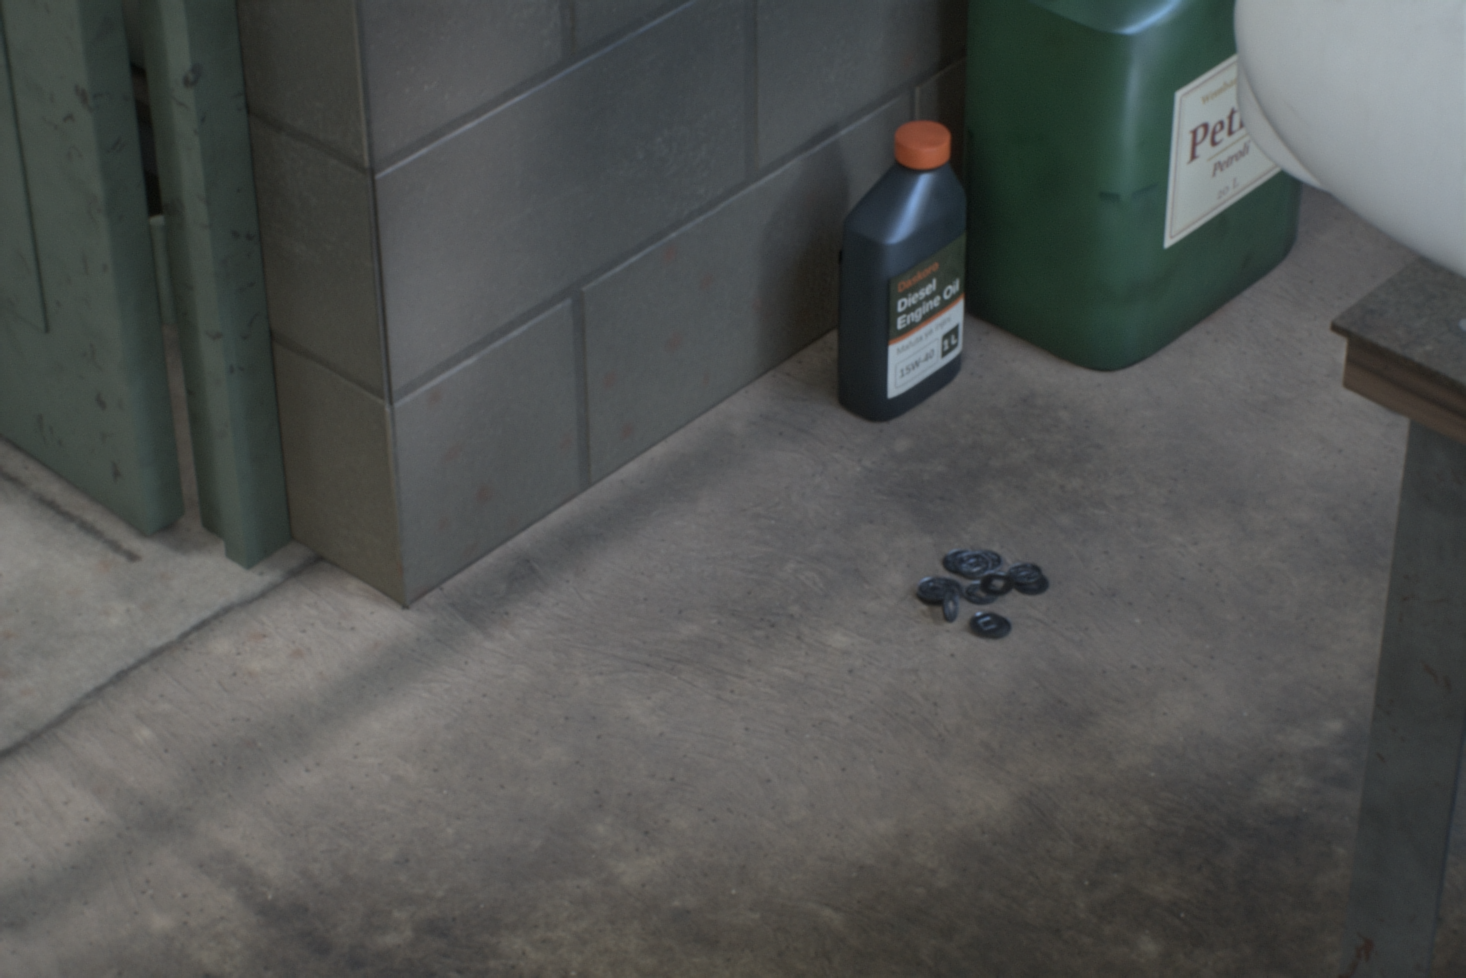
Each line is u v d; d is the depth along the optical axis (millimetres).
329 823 2677
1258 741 2737
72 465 2963
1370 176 971
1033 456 3015
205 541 2938
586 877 2630
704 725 2758
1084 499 2969
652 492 2983
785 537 2935
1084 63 2934
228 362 2790
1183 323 3133
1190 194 3049
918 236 2963
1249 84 1019
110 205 2738
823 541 2930
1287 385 3089
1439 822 1837
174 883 2629
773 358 3104
